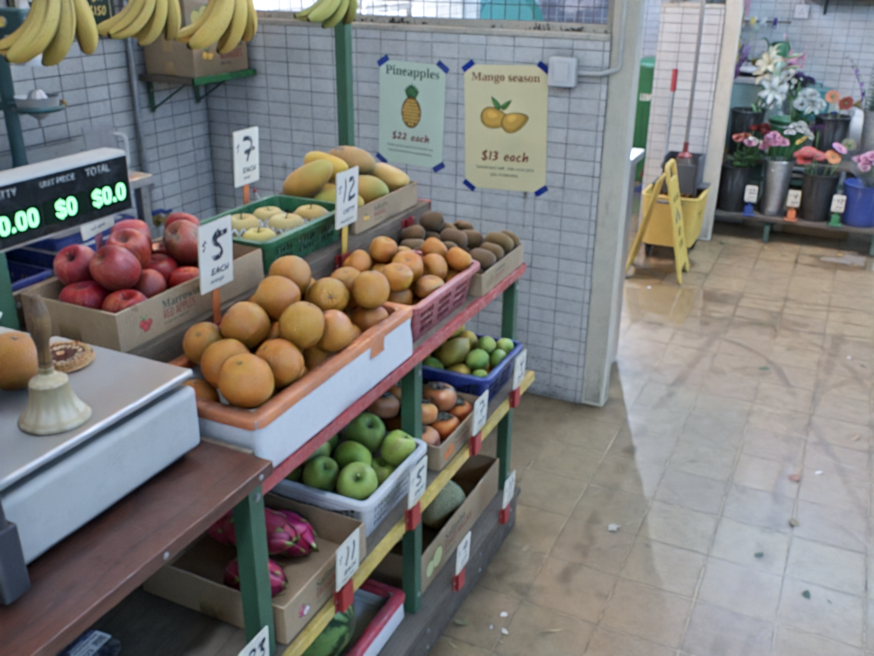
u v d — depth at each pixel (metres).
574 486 2.698
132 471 1.104
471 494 2.236
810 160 4.759
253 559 1.263
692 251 4.898
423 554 2.005
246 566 1.275
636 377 3.408
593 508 2.591
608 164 2.845
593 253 2.979
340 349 1.457
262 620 1.313
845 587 2.275
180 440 1.180
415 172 3.154
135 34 1.532
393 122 3.118
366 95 3.128
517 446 2.916
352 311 1.688
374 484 1.604
